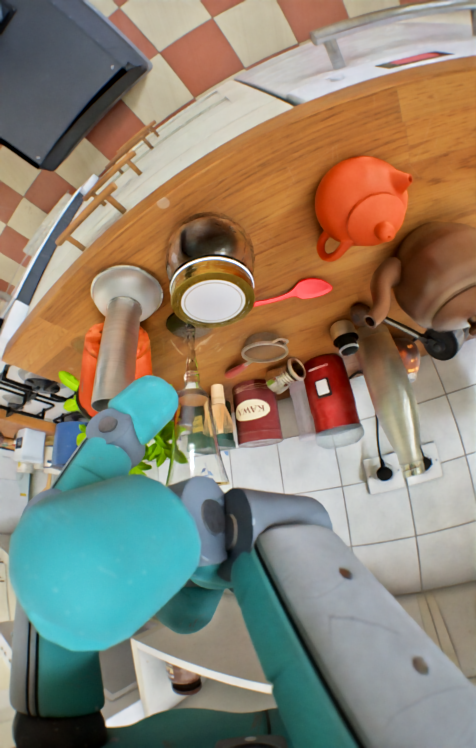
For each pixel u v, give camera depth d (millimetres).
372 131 135
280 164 168
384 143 143
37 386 540
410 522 430
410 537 418
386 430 337
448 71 75
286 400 697
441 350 266
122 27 327
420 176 165
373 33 213
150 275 262
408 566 392
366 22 118
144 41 383
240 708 280
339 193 158
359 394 596
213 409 546
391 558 419
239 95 318
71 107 404
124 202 322
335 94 125
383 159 156
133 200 298
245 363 442
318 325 390
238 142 161
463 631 186
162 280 278
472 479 388
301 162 166
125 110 586
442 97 95
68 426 747
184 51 434
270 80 279
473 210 186
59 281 278
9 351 356
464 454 416
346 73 160
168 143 375
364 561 447
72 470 61
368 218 158
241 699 310
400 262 222
